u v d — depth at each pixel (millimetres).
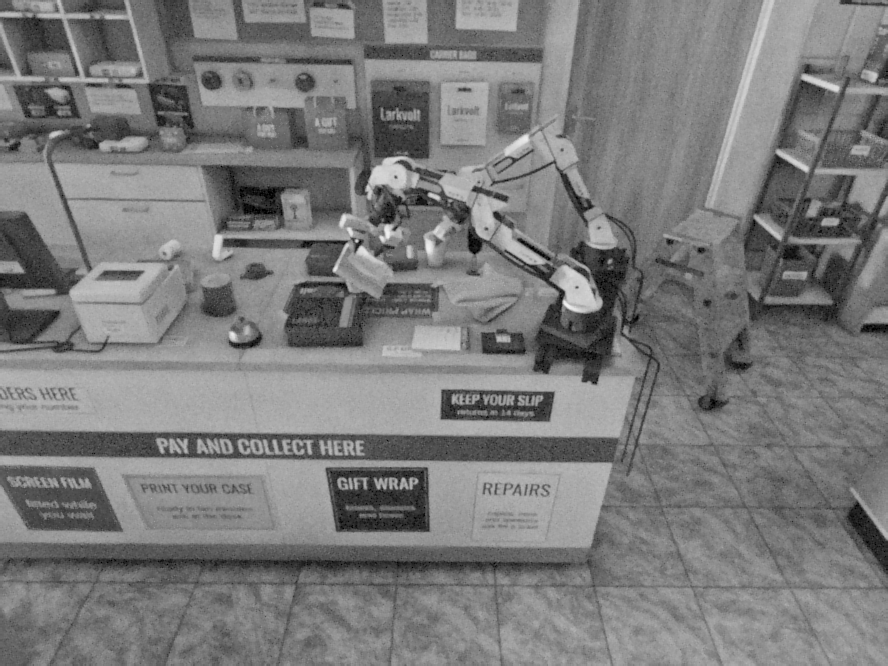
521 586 1914
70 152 2805
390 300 1657
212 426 1548
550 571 1963
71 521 1773
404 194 1383
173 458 1617
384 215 1407
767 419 2630
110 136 1499
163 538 1824
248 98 2977
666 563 1998
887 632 1810
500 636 1773
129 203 2905
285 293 1678
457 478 1670
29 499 1713
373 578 1927
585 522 1788
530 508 1748
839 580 1958
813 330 3266
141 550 1854
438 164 3178
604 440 1579
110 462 1625
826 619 1841
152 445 1582
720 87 3050
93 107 3007
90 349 1429
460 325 1555
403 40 2834
